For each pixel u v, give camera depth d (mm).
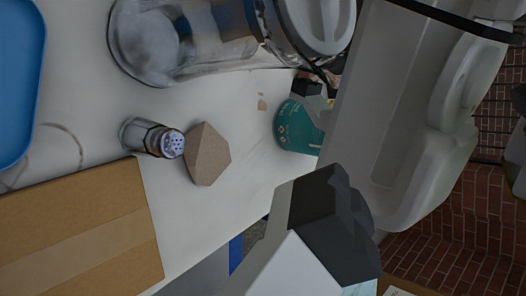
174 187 441
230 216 517
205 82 457
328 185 58
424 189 157
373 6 170
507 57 3746
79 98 350
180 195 449
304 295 54
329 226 53
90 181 353
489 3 132
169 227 443
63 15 331
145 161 409
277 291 51
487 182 2104
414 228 2683
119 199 377
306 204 58
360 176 194
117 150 383
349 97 190
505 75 3819
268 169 566
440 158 149
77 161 355
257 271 50
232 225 522
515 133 125
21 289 320
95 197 359
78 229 350
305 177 65
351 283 60
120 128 383
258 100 532
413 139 166
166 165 430
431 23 153
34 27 312
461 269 2223
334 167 62
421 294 1312
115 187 373
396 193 176
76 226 349
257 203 556
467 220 2338
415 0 154
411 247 2514
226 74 481
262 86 534
